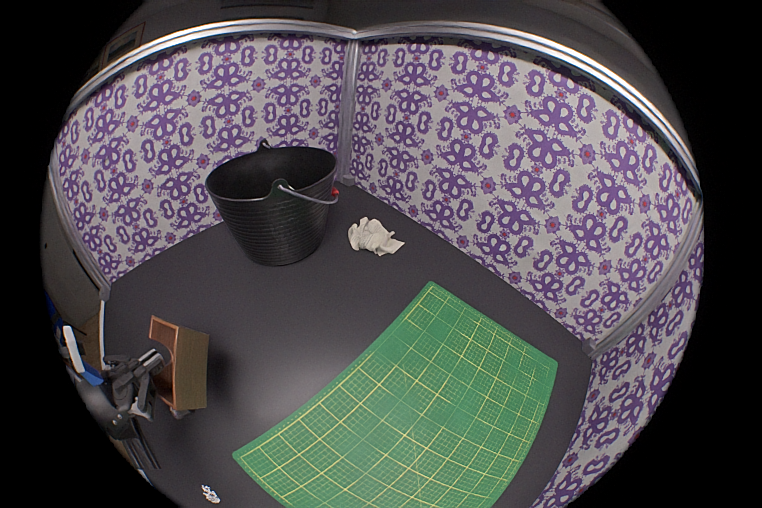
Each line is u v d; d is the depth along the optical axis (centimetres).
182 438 11.9
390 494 13.8
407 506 11.2
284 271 48.4
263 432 20.5
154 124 26.1
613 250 25.1
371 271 52.0
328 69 54.2
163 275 38.7
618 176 19.6
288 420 23.4
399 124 58.6
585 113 20.5
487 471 15.1
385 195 77.0
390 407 27.7
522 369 32.2
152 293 33.4
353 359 34.6
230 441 16.7
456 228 60.4
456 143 48.7
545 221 38.9
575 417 17.8
